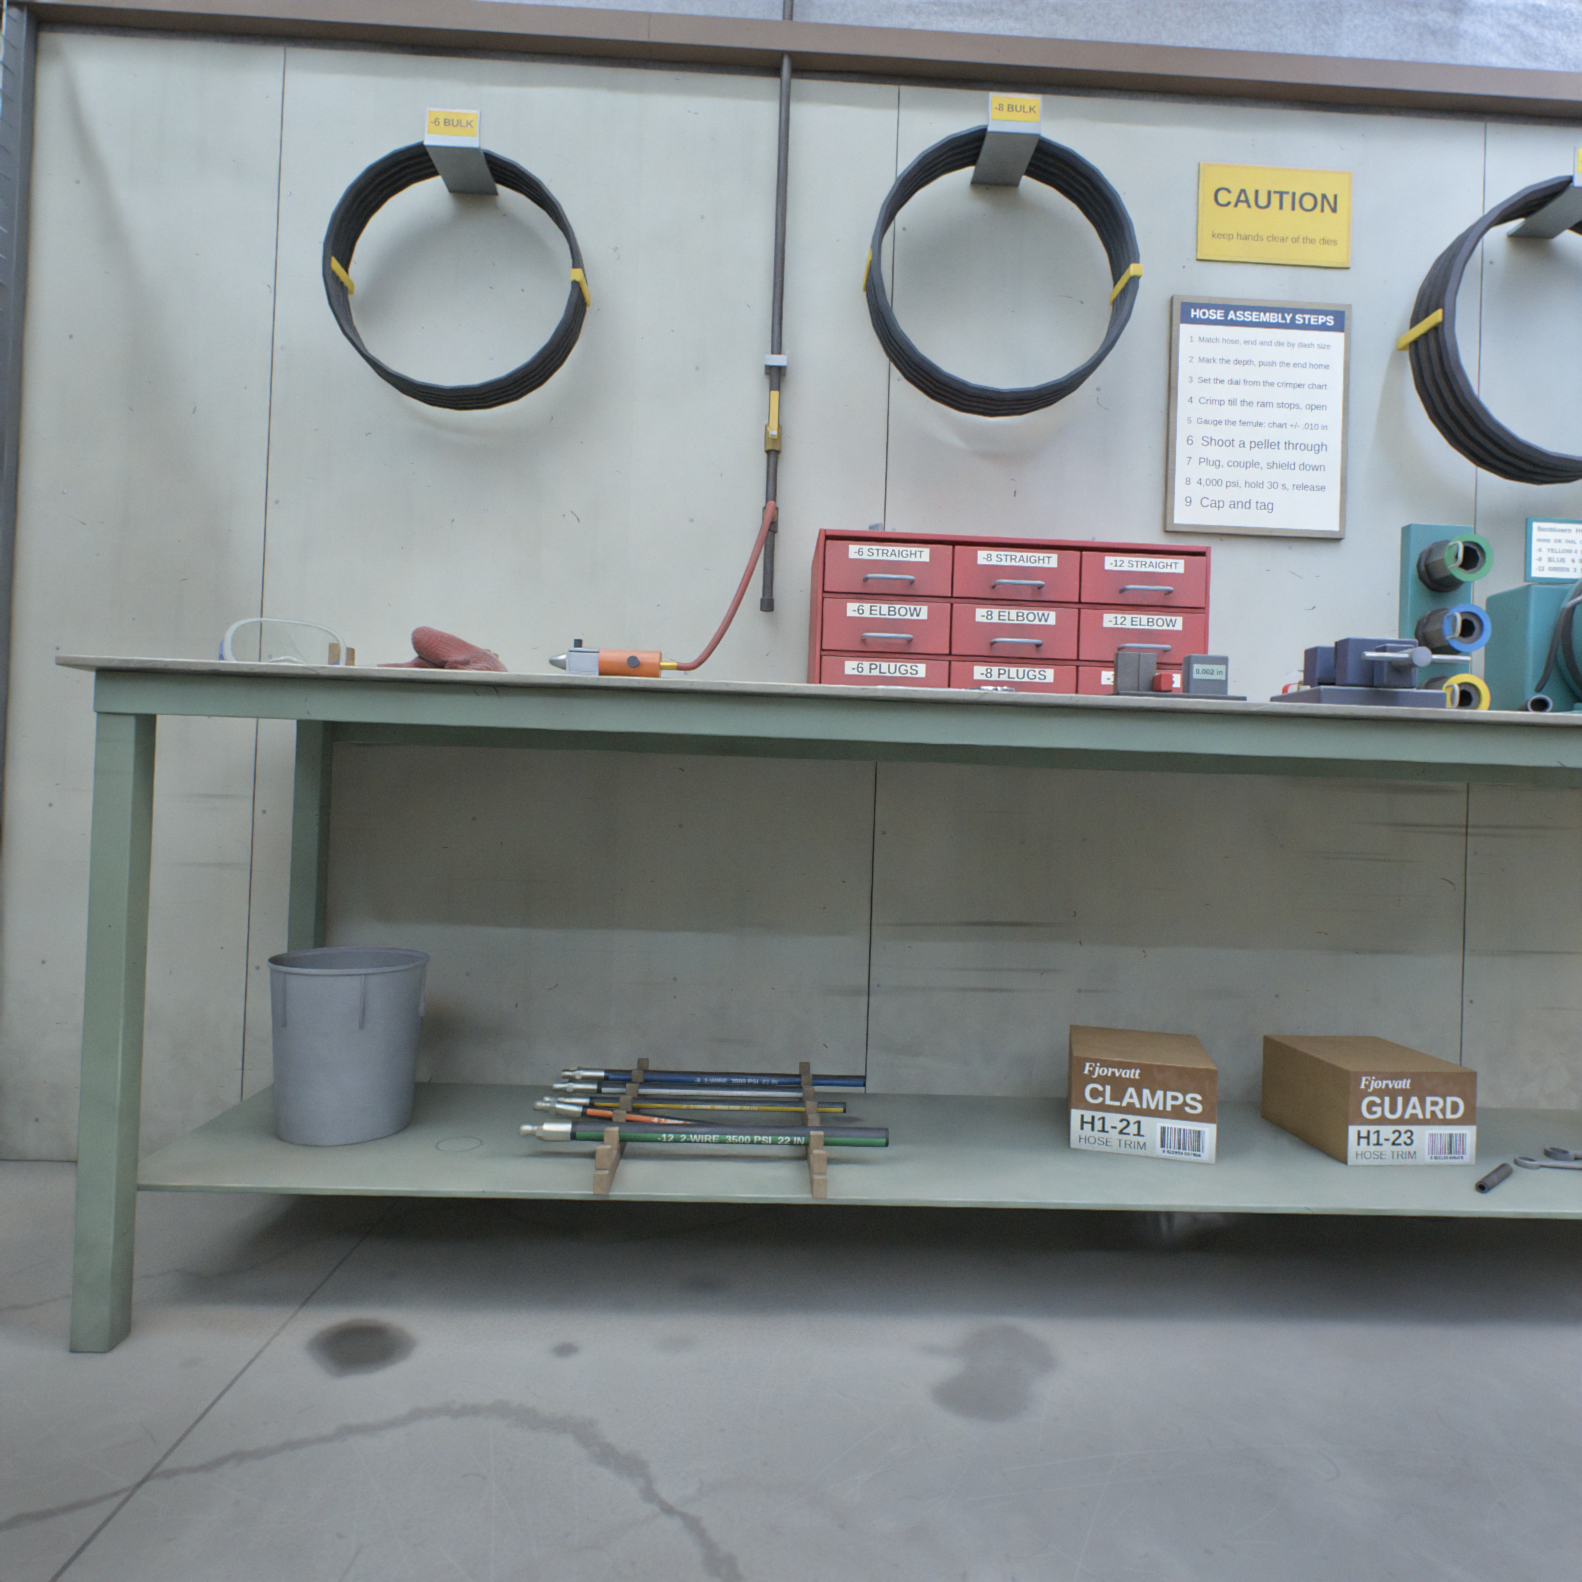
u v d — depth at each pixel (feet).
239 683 4.243
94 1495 3.379
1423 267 6.704
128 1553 3.131
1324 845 6.636
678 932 6.464
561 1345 4.398
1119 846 6.582
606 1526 3.318
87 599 6.342
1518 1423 4.068
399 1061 5.116
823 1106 5.398
